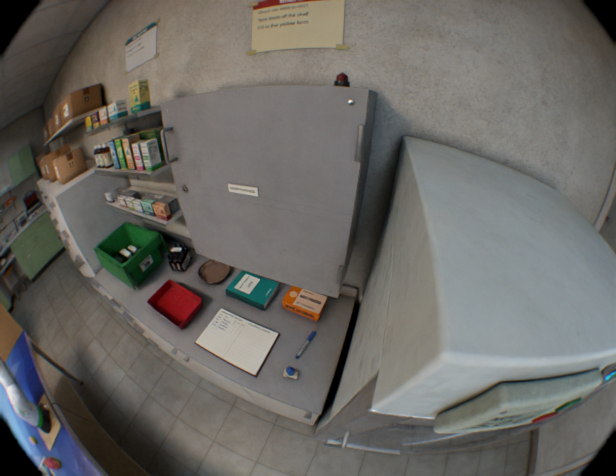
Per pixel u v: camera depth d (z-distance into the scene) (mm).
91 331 1388
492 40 296
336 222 506
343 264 572
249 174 506
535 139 398
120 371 1192
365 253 870
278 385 672
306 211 515
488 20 258
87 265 976
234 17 469
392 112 549
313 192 481
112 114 585
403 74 473
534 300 105
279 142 436
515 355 77
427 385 107
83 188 809
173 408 1097
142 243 1135
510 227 188
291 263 634
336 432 391
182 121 471
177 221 1180
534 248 157
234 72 601
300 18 441
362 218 786
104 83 740
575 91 211
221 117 437
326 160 429
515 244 162
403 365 138
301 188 484
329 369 732
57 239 2039
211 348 751
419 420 169
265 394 640
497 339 88
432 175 291
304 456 959
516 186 327
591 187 329
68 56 607
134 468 474
